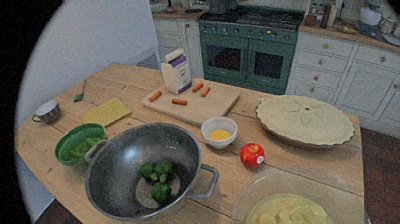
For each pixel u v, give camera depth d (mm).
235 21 1683
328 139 476
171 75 663
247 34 1704
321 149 538
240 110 678
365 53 1395
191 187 341
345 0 1593
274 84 1931
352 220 388
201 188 459
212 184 335
